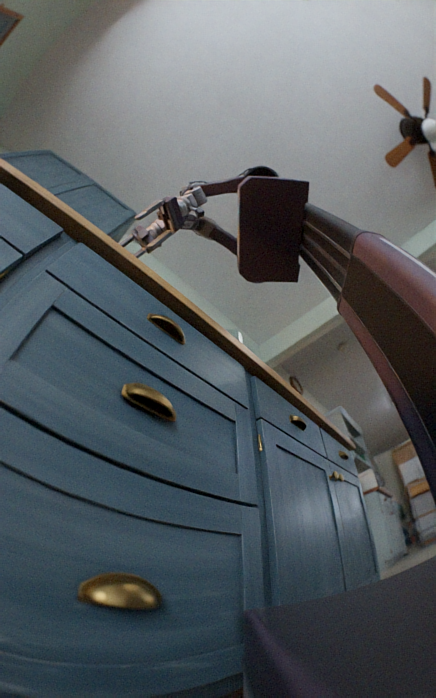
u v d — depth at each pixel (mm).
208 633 216
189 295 2159
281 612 196
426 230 1659
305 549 482
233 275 2202
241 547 361
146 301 558
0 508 166
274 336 2661
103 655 122
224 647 208
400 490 4196
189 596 247
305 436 825
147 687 106
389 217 1698
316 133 1305
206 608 247
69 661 94
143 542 264
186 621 215
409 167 1329
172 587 243
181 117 1271
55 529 199
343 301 618
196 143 1423
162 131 1343
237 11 555
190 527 323
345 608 150
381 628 72
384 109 1018
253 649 129
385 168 1397
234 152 1472
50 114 1081
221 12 569
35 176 872
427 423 307
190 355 573
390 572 1232
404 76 706
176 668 146
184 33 728
